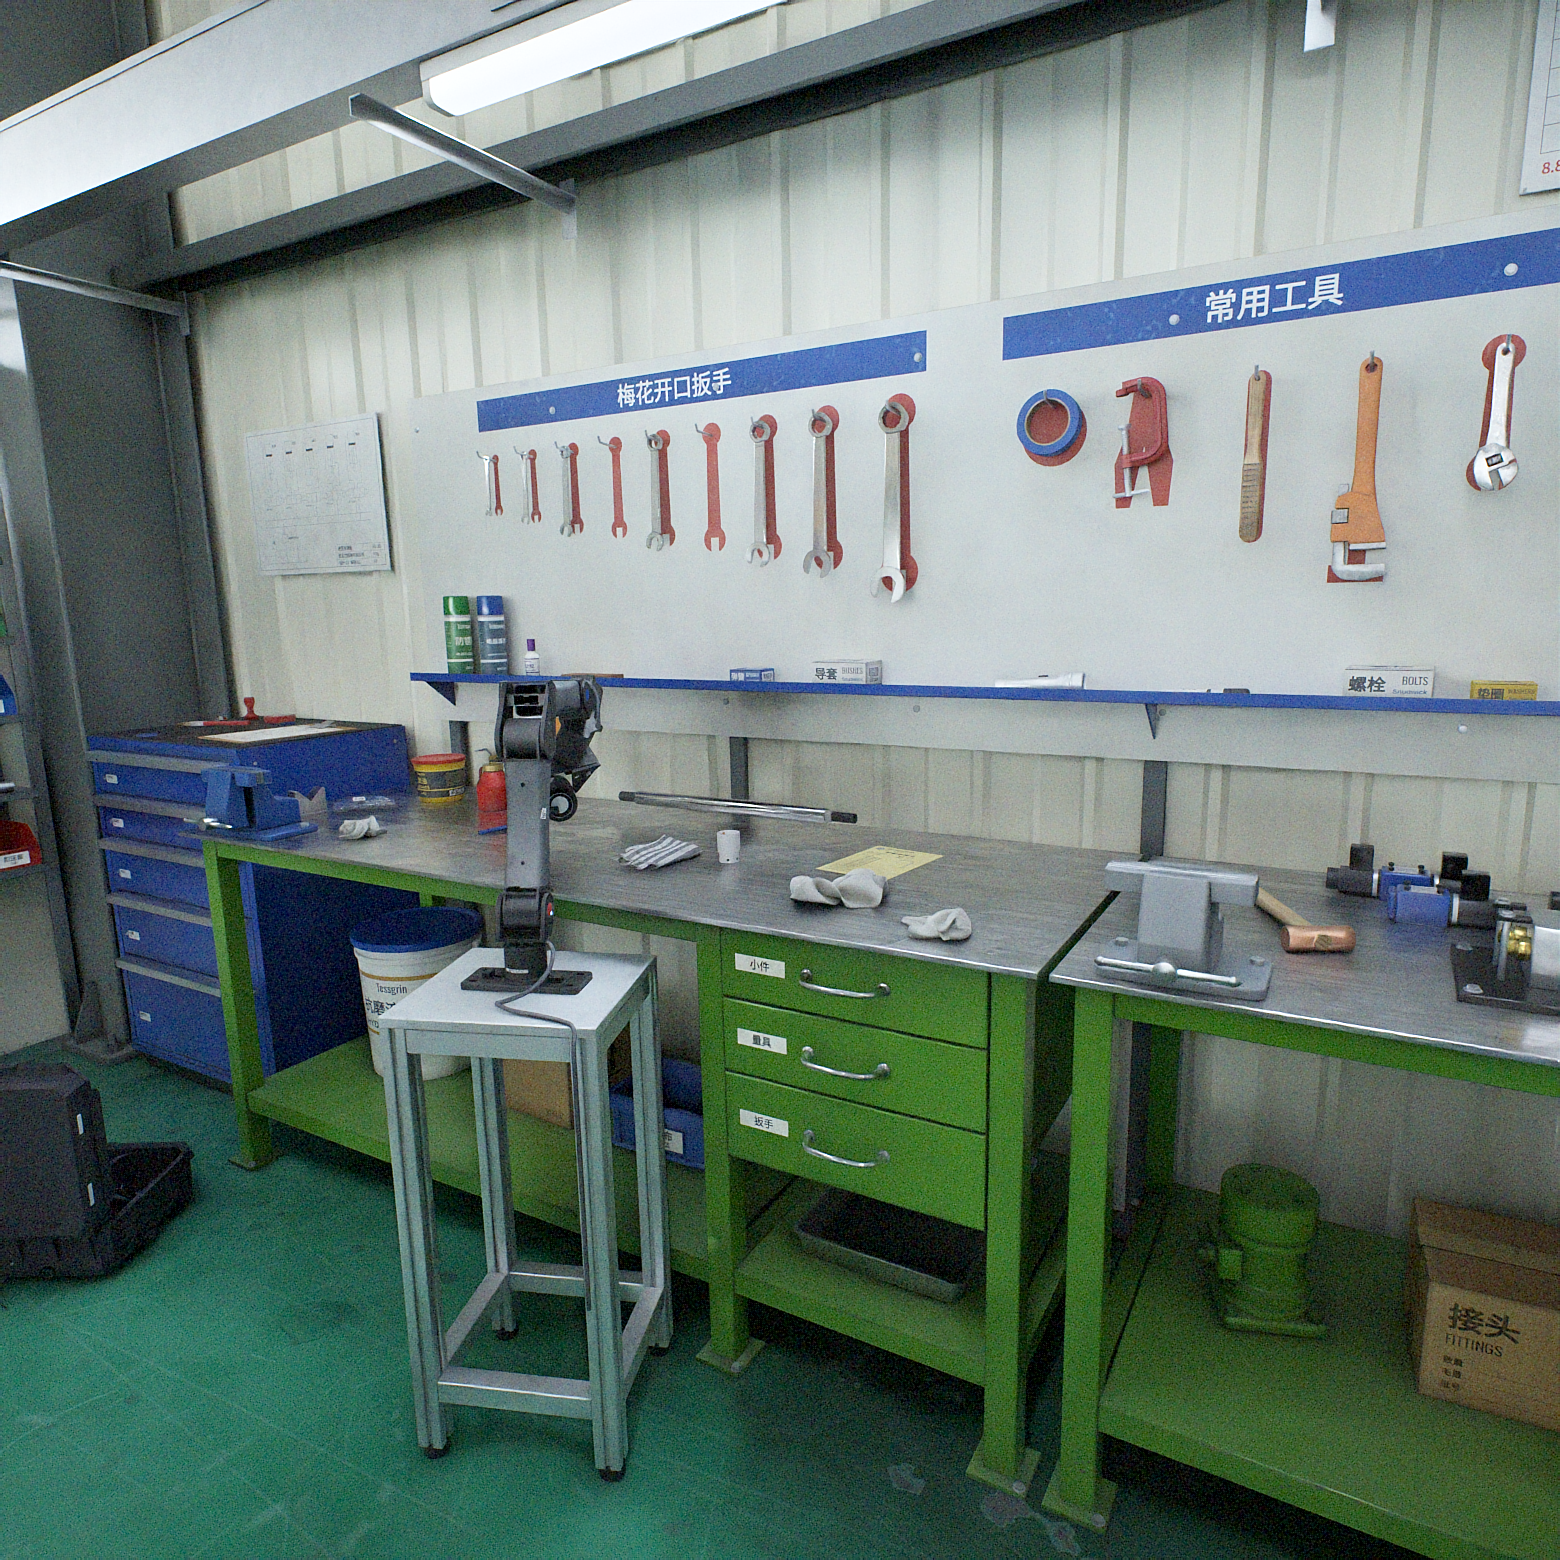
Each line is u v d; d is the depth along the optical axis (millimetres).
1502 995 1209
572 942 2762
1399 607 1658
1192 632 1820
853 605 2141
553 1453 1613
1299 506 1705
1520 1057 1089
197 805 2622
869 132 2004
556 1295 1978
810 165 2081
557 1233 2172
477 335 2588
